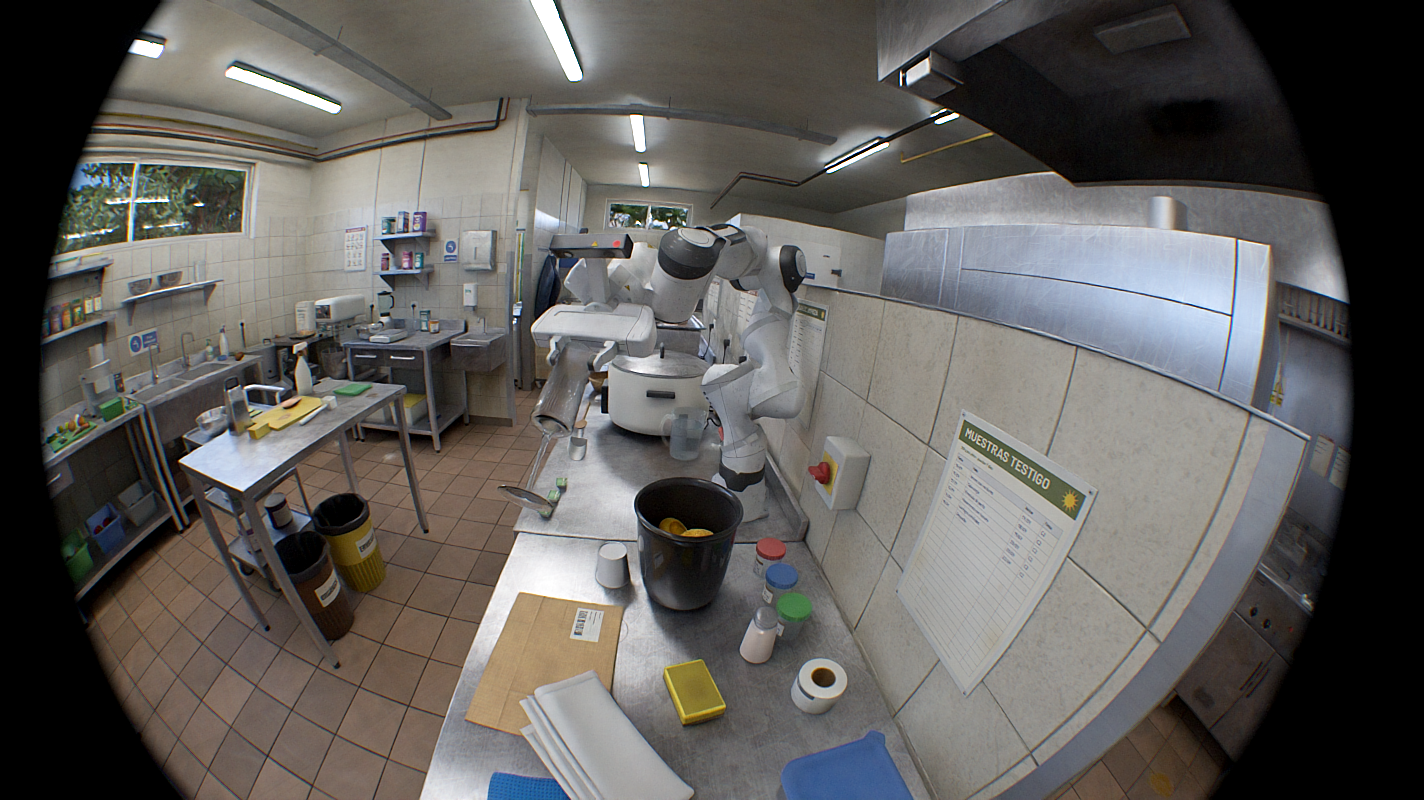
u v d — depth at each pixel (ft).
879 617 1.852
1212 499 0.343
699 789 1.107
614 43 6.009
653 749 1.295
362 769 1.795
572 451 4.075
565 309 1.984
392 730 2.473
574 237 1.725
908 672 1.474
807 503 3.106
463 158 8.792
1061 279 1.183
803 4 4.250
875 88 6.602
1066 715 0.573
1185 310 0.584
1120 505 0.659
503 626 1.836
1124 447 0.677
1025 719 0.726
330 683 2.596
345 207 8.513
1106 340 0.964
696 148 13.418
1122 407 0.697
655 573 2.108
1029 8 0.941
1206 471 0.378
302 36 2.415
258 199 5.805
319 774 1.394
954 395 1.534
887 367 2.113
